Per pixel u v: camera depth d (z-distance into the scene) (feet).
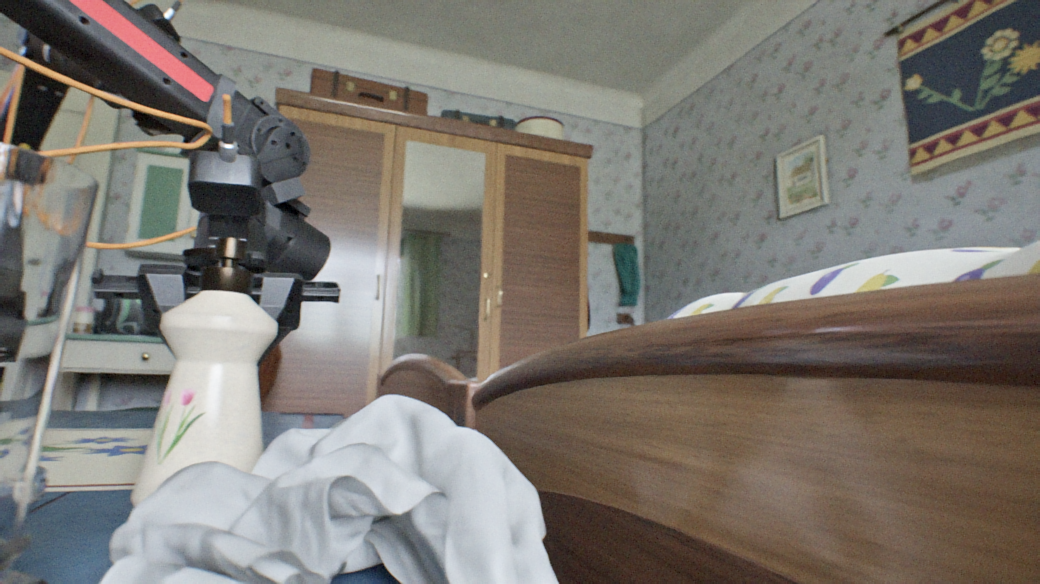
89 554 0.829
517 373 1.600
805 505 0.669
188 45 10.002
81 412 3.130
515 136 9.672
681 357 0.895
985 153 6.134
